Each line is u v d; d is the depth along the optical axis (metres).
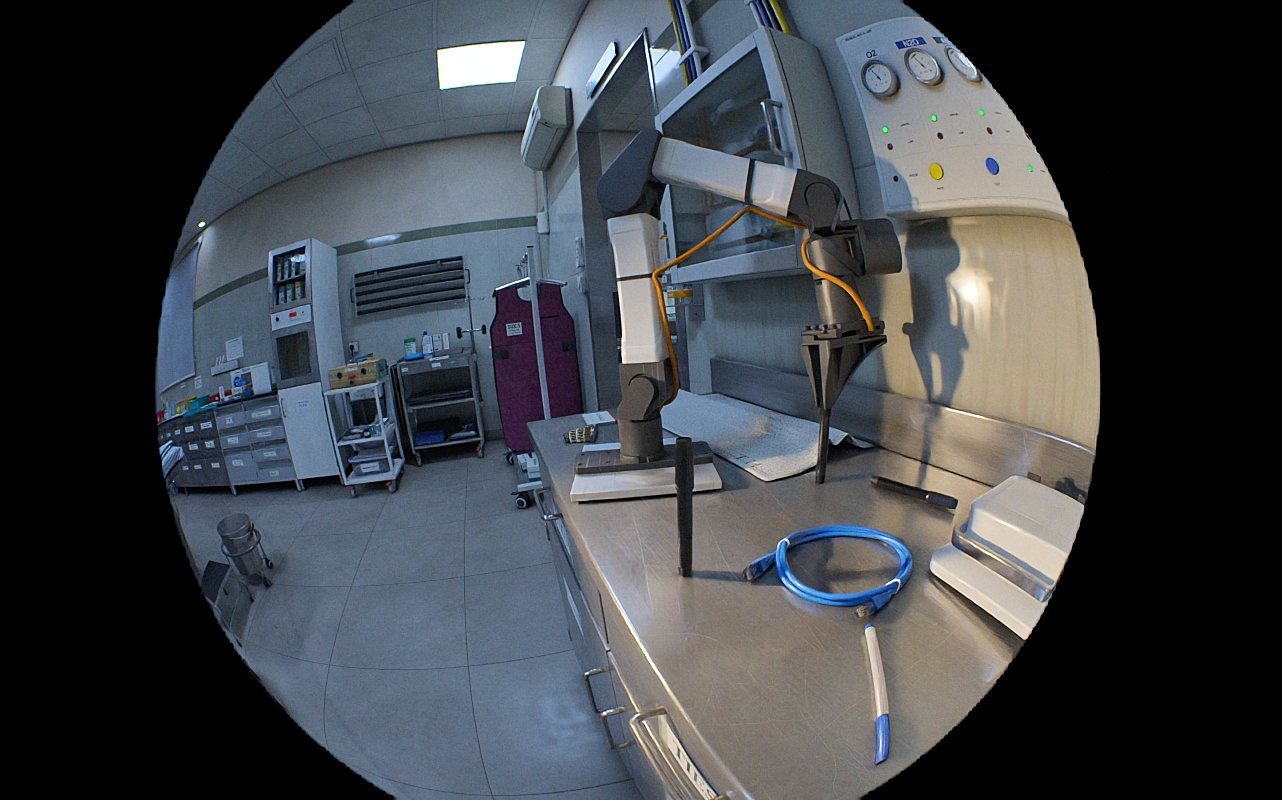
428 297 3.430
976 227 0.366
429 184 3.252
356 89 1.793
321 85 1.478
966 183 0.318
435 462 3.271
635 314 0.558
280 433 2.462
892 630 0.231
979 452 0.404
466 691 1.008
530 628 1.360
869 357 0.616
